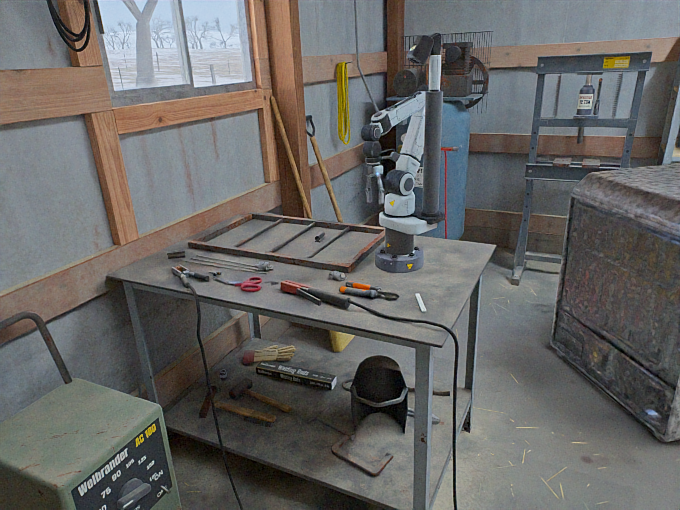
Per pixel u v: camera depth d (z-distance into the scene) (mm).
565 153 3700
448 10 3739
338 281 1655
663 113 3400
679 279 1918
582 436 2148
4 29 1452
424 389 1386
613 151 3565
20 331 1563
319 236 1998
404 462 1781
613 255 2207
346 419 1997
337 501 1883
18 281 1577
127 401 1487
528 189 3458
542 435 2160
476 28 3700
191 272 1728
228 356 2539
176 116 2014
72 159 1683
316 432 1936
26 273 1595
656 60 3285
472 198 4155
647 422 2155
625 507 1824
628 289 2150
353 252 1888
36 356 1664
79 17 1603
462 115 3349
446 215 3392
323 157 3250
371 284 1624
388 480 1710
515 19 3574
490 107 3847
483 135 3903
